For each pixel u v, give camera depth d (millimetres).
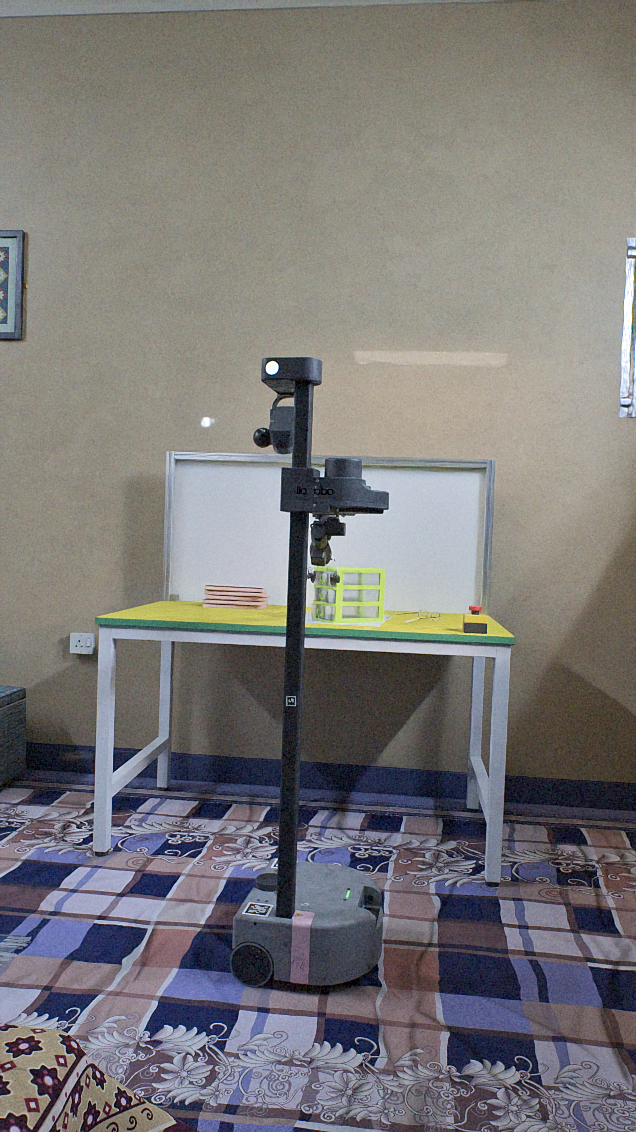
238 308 3206
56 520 3308
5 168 3291
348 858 2517
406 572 3045
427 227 3121
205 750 3268
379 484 3046
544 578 3111
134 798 3014
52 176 3271
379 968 1874
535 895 2300
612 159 3043
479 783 2644
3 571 3338
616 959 1954
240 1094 1433
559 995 1788
